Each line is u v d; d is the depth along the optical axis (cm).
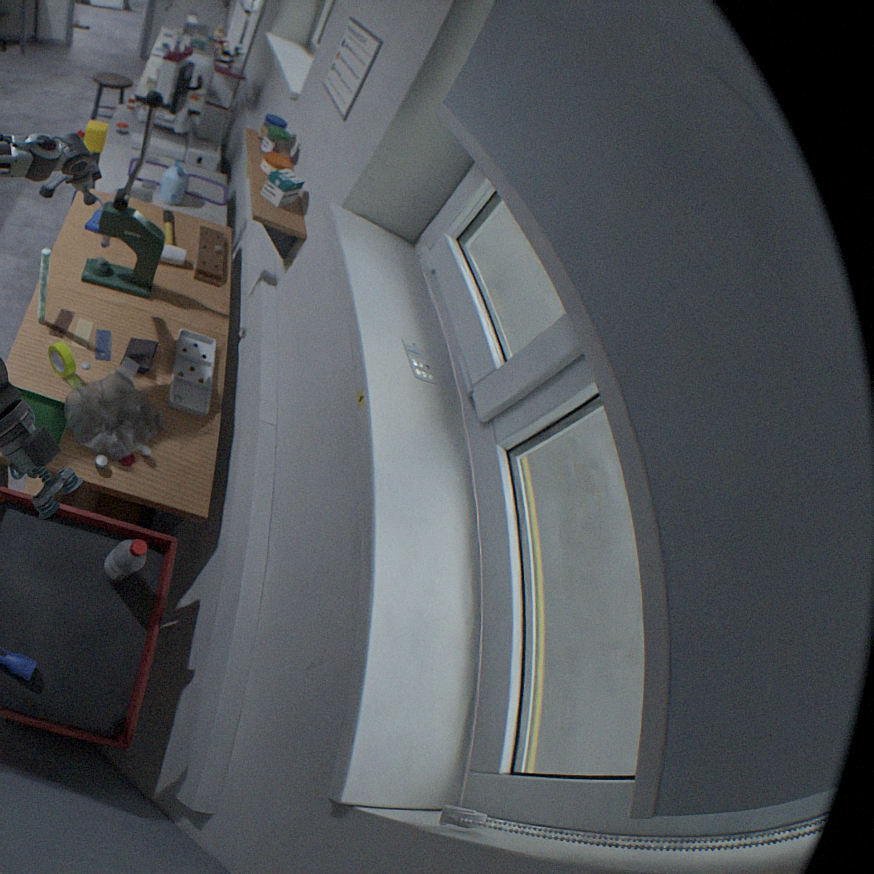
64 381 115.0
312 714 51.7
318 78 79.9
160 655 128.5
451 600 43.9
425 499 48.5
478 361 48.4
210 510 122.6
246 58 122.4
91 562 101.7
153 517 194.0
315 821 42.0
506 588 39.7
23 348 118.5
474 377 49.3
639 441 15.7
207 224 140.2
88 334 120.1
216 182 159.1
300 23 117.5
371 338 57.5
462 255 53.7
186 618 116.6
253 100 154.0
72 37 386.6
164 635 131.0
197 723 77.6
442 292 59.7
